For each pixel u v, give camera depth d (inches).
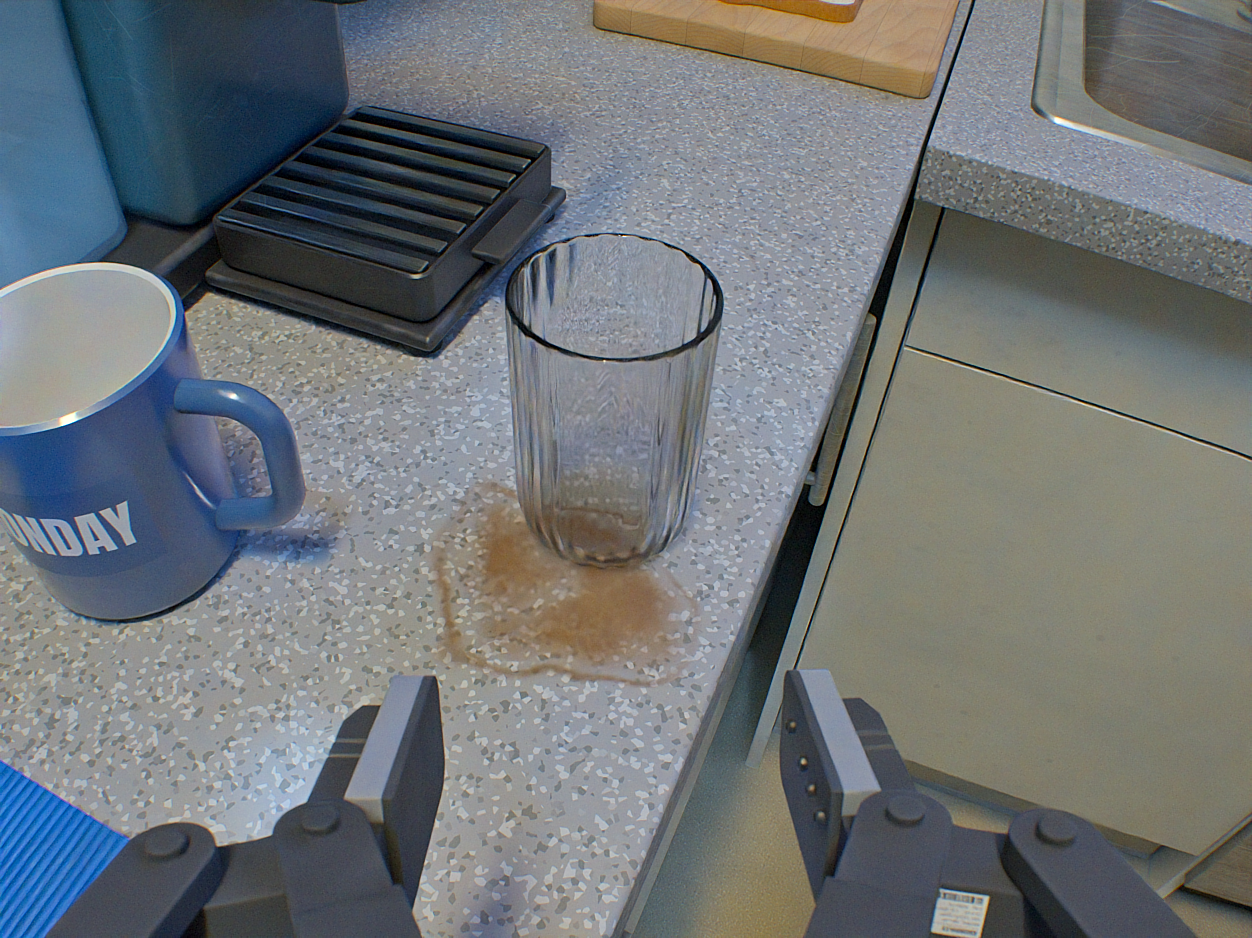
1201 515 28.56
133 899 4.00
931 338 28.47
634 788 11.32
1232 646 31.53
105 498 10.74
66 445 9.99
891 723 42.49
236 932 4.35
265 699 11.86
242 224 16.34
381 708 5.76
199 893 4.21
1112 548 30.93
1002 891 4.32
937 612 36.43
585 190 20.45
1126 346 25.93
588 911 10.28
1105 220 22.26
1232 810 37.44
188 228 16.92
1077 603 33.22
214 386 10.93
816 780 5.31
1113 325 25.68
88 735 11.31
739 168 21.45
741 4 26.45
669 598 13.24
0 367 11.68
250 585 13.05
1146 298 24.72
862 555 35.94
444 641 12.59
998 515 32.01
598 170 21.07
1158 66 34.99
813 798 5.39
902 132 23.27
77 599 11.98
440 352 16.58
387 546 13.64
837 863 5.03
